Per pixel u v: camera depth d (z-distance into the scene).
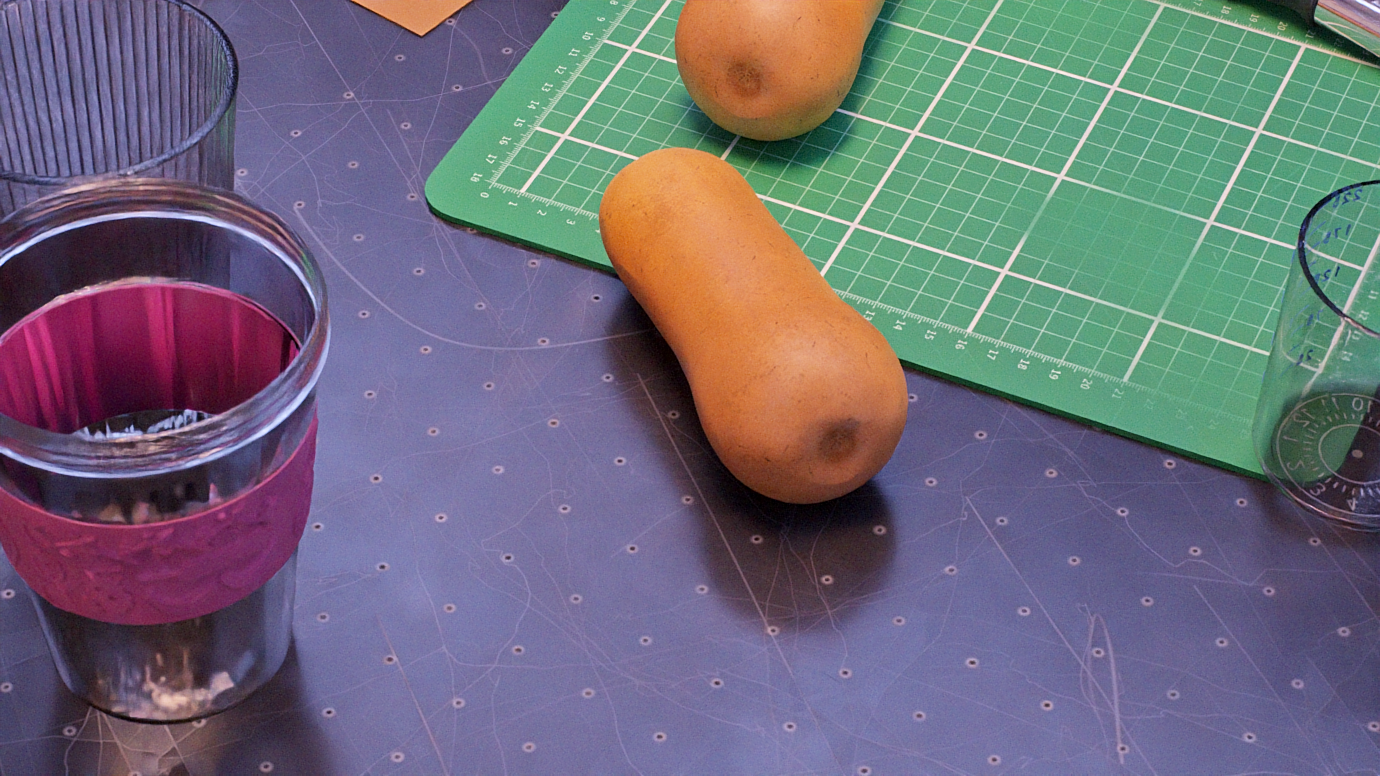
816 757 0.964
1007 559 1.017
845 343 0.999
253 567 0.928
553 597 1.004
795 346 0.996
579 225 1.114
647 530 1.024
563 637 0.994
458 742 0.966
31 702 0.973
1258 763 0.964
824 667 0.987
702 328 1.020
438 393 1.063
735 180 1.065
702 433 1.052
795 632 0.996
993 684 0.983
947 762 0.963
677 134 1.146
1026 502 1.034
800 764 0.962
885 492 1.036
